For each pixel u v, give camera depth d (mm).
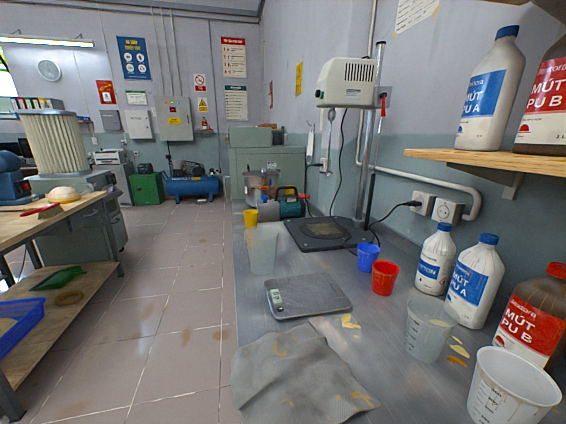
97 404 1133
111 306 1771
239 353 502
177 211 3907
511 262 592
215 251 2592
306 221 1200
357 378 456
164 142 4297
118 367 1311
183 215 3718
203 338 1496
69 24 3510
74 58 3642
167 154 4374
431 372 467
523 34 538
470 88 513
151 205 4229
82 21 3529
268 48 3401
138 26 3680
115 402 1141
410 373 465
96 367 1311
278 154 1958
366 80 873
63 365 1323
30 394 1176
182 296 1880
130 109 4022
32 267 2284
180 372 1284
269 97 3446
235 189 1984
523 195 558
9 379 1089
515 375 386
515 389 387
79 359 1357
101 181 2161
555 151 394
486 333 558
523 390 377
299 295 661
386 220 1060
